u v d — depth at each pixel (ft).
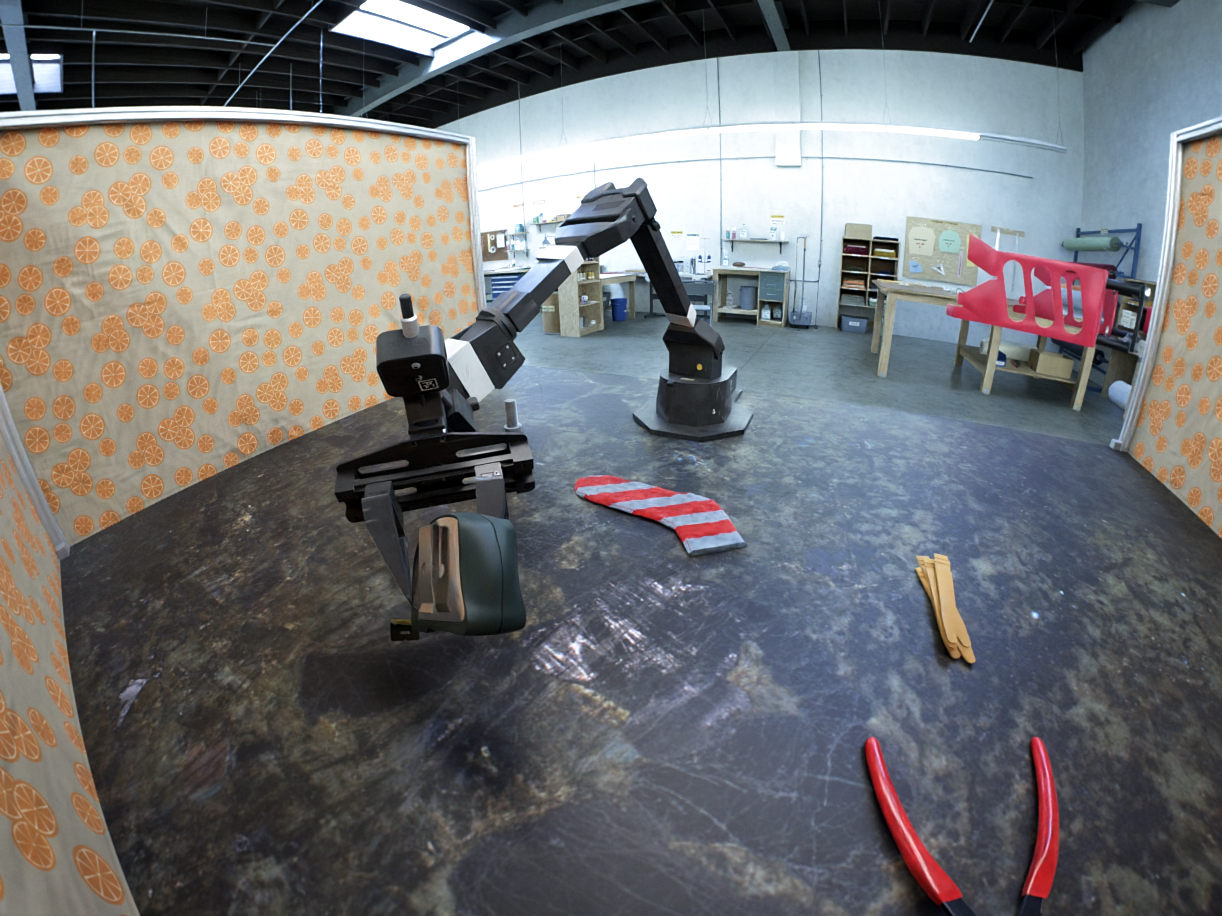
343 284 2.659
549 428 2.541
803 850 0.571
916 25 13.917
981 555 1.276
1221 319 1.031
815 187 19.959
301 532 1.563
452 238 3.465
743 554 1.441
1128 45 7.139
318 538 1.532
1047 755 0.564
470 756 0.795
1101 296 2.581
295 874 0.477
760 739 0.817
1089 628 0.856
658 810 0.687
